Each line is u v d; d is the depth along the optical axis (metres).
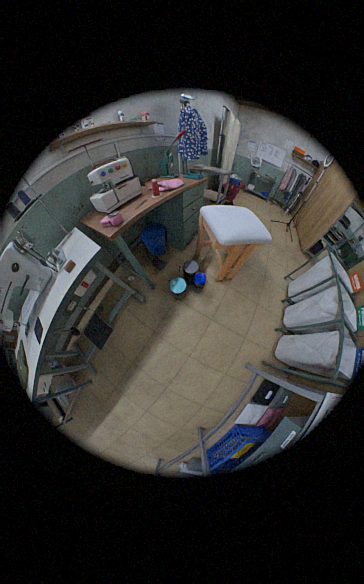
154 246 1.079
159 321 0.952
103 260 0.955
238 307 0.991
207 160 1.269
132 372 0.739
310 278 0.653
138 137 0.368
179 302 1.026
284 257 1.267
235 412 0.424
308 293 0.697
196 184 0.656
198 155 0.702
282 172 1.314
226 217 0.575
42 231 0.288
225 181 1.947
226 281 1.109
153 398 0.633
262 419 0.321
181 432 0.441
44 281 0.263
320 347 0.291
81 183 0.358
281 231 1.556
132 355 0.811
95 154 0.272
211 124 0.578
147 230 1.013
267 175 1.626
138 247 1.331
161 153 0.663
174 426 0.482
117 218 0.371
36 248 0.288
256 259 1.233
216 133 0.801
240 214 0.594
